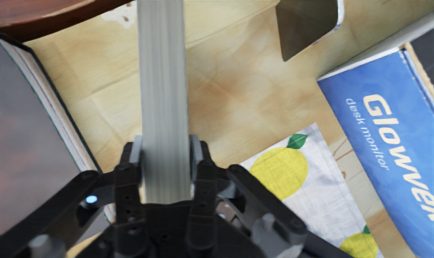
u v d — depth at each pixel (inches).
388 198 12.64
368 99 10.18
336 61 13.01
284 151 12.49
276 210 4.75
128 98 11.31
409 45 7.59
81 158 10.04
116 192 4.45
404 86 8.40
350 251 13.06
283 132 12.53
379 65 8.82
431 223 11.09
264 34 12.37
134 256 3.30
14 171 8.82
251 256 3.85
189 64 11.76
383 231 13.43
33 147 8.91
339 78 11.09
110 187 5.18
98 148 11.10
